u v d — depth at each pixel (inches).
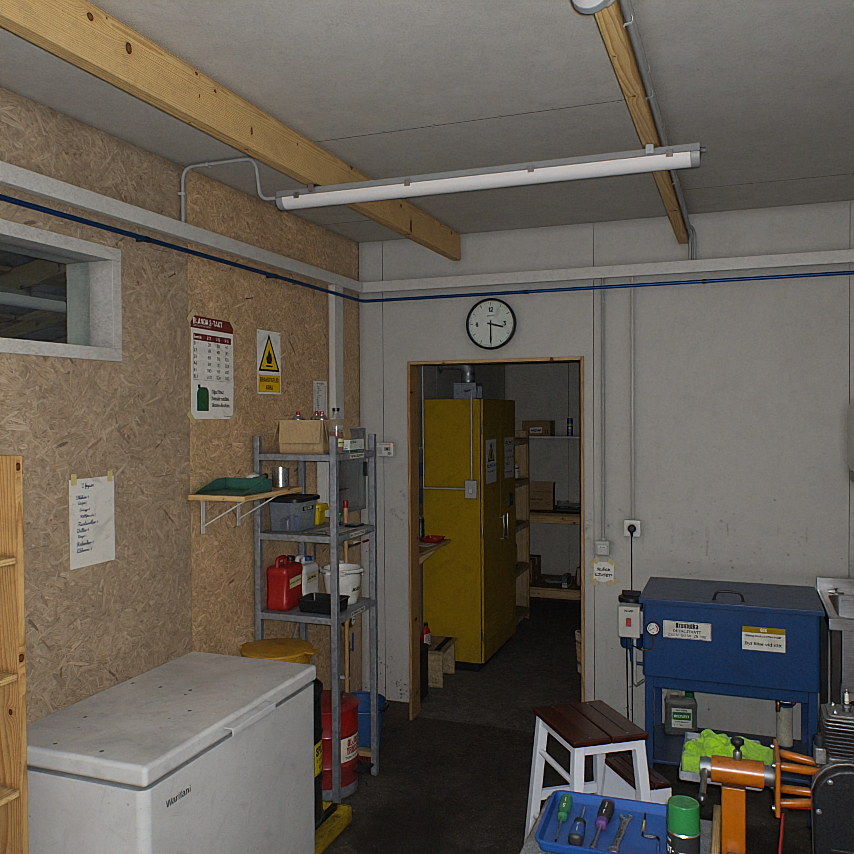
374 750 159.44
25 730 84.98
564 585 280.12
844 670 135.42
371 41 86.97
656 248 167.16
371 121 110.90
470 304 181.25
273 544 155.83
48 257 113.33
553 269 173.11
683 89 100.55
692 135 117.41
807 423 157.99
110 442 115.45
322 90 100.11
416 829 138.86
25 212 101.69
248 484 137.63
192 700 104.66
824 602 146.78
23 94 100.74
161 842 87.45
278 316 157.48
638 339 168.76
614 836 75.64
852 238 154.66
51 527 105.55
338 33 85.08
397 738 177.62
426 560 227.01
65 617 107.75
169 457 127.39
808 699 137.76
